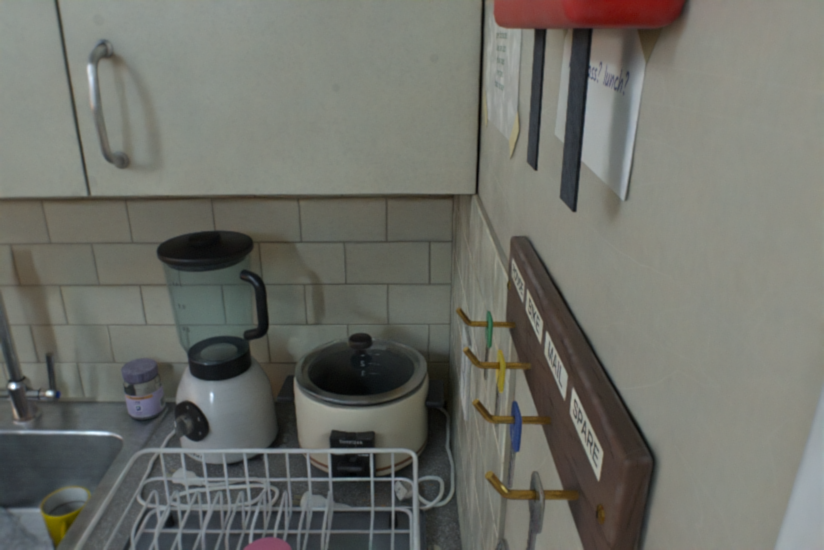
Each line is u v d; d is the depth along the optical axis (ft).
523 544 1.579
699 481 0.622
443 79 2.371
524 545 1.565
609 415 0.798
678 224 0.673
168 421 3.845
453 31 2.309
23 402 3.754
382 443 3.214
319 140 2.449
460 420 3.189
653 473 0.741
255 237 3.670
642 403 0.779
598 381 0.876
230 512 3.081
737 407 0.550
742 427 0.541
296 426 3.808
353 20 2.290
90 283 3.762
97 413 3.902
